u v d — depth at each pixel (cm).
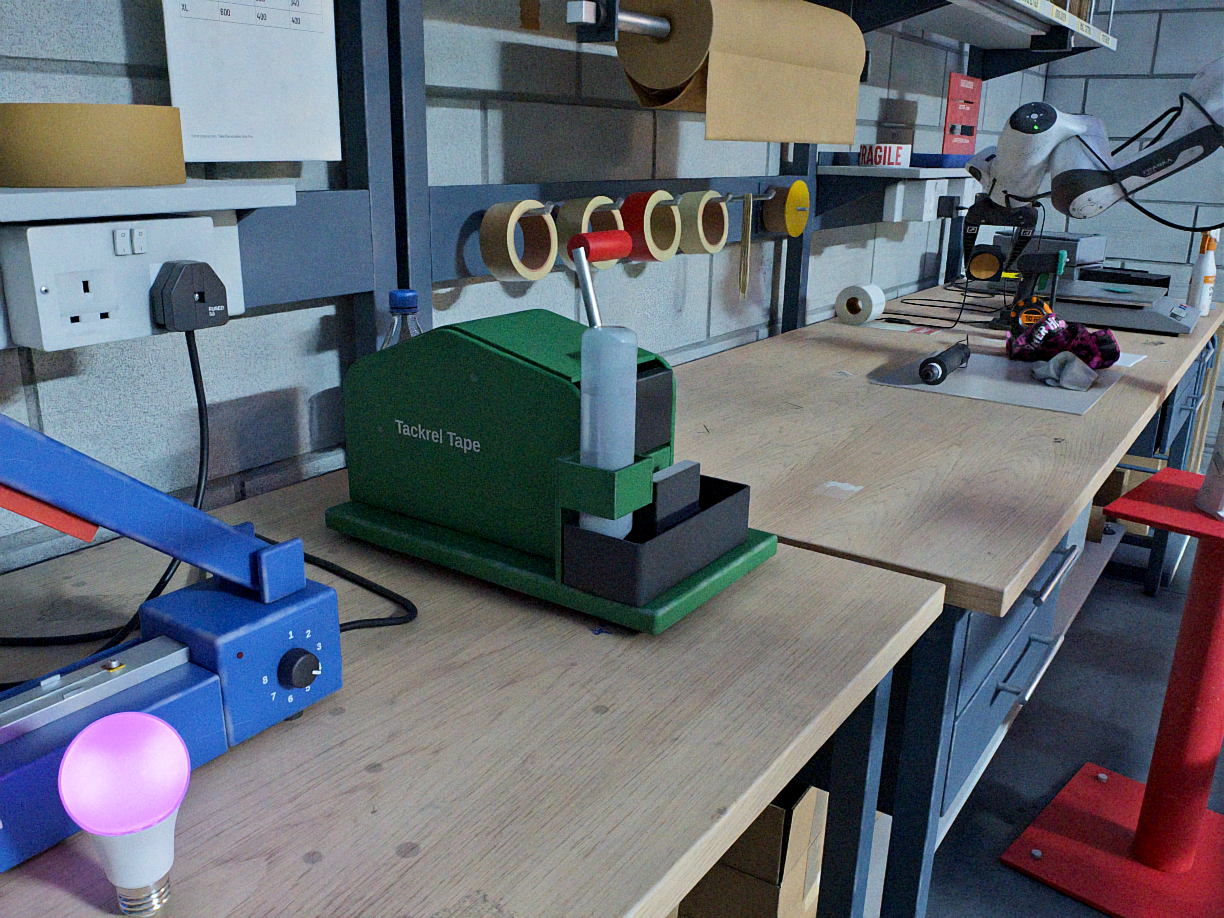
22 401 98.5
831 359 194.7
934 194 219.5
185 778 50.2
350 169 121.3
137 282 75.4
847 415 154.1
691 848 58.5
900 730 110.2
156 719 50.6
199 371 79.8
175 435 113.2
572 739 69.0
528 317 98.7
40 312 69.9
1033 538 106.4
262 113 107.1
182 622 65.6
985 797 211.7
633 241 156.2
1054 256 222.2
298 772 64.8
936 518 111.7
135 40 101.0
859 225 264.5
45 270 69.7
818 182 221.9
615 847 58.4
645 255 157.5
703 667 78.9
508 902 54.0
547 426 87.5
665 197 158.3
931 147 299.1
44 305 70.1
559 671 77.9
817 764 117.4
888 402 162.5
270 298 111.8
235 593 69.8
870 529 108.1
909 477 125.5
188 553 63.7
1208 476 170.4
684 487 92.5
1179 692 179.5
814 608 89.4
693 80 128.6
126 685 61.9
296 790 63.0
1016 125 164.8
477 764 66.0
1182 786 182.2
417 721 70.8
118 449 107.8
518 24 145.9
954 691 101.8
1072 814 204.3
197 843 57.9
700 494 98.0
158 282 76.0
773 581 94.8
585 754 67.4
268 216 109.5
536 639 82.9
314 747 67.5
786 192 199.4
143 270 75.6
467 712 72.1
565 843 58.7
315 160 113.9
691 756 67.4
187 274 75.6
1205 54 361.1
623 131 171.7
